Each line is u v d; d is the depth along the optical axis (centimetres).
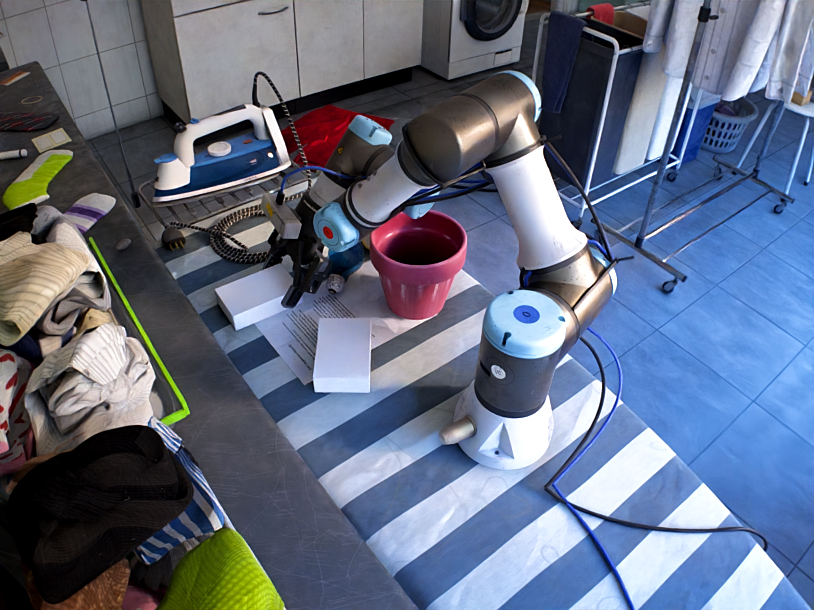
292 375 86.8
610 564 66.4
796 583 144.3
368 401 83.8
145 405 65.7
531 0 506.2
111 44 290.1
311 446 78.2
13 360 53.0
